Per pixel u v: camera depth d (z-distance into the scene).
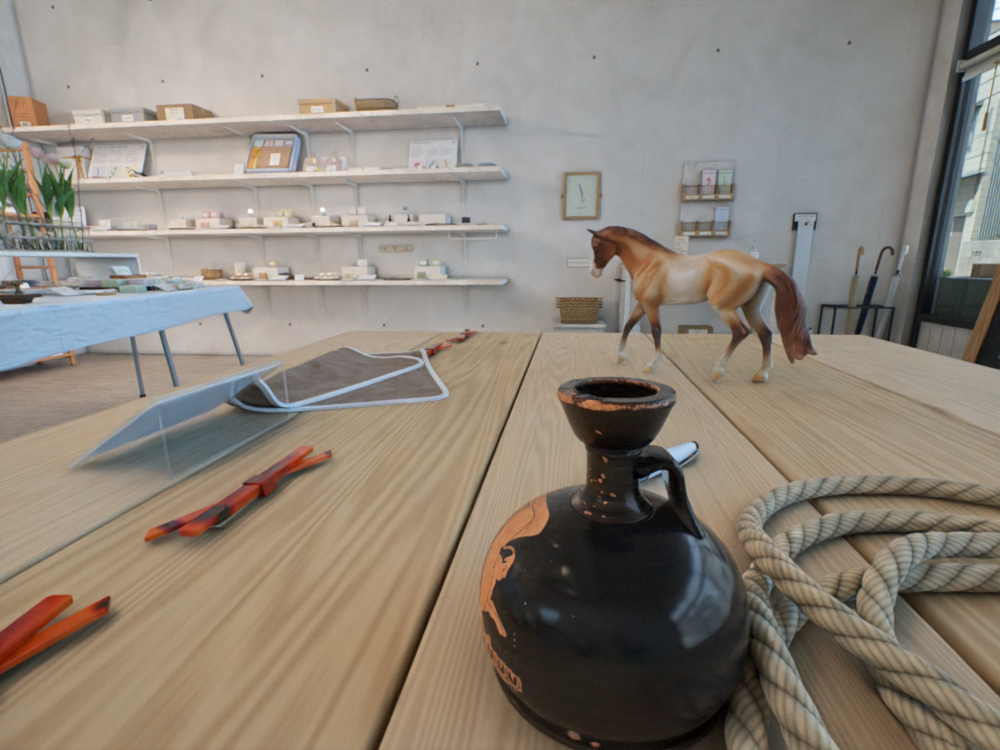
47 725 0.132
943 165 3.474
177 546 0.215
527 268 4.198
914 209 3.671
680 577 0.120
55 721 0.133
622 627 0.113
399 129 4.054
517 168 4.020
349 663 0.151
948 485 0.247
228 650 0.157
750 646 0.136
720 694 0.119
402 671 0.151
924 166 3.576
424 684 0.143
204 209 4.418
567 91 3.844
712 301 0.473
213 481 0.278
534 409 0.406
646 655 0.111
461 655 0.154
